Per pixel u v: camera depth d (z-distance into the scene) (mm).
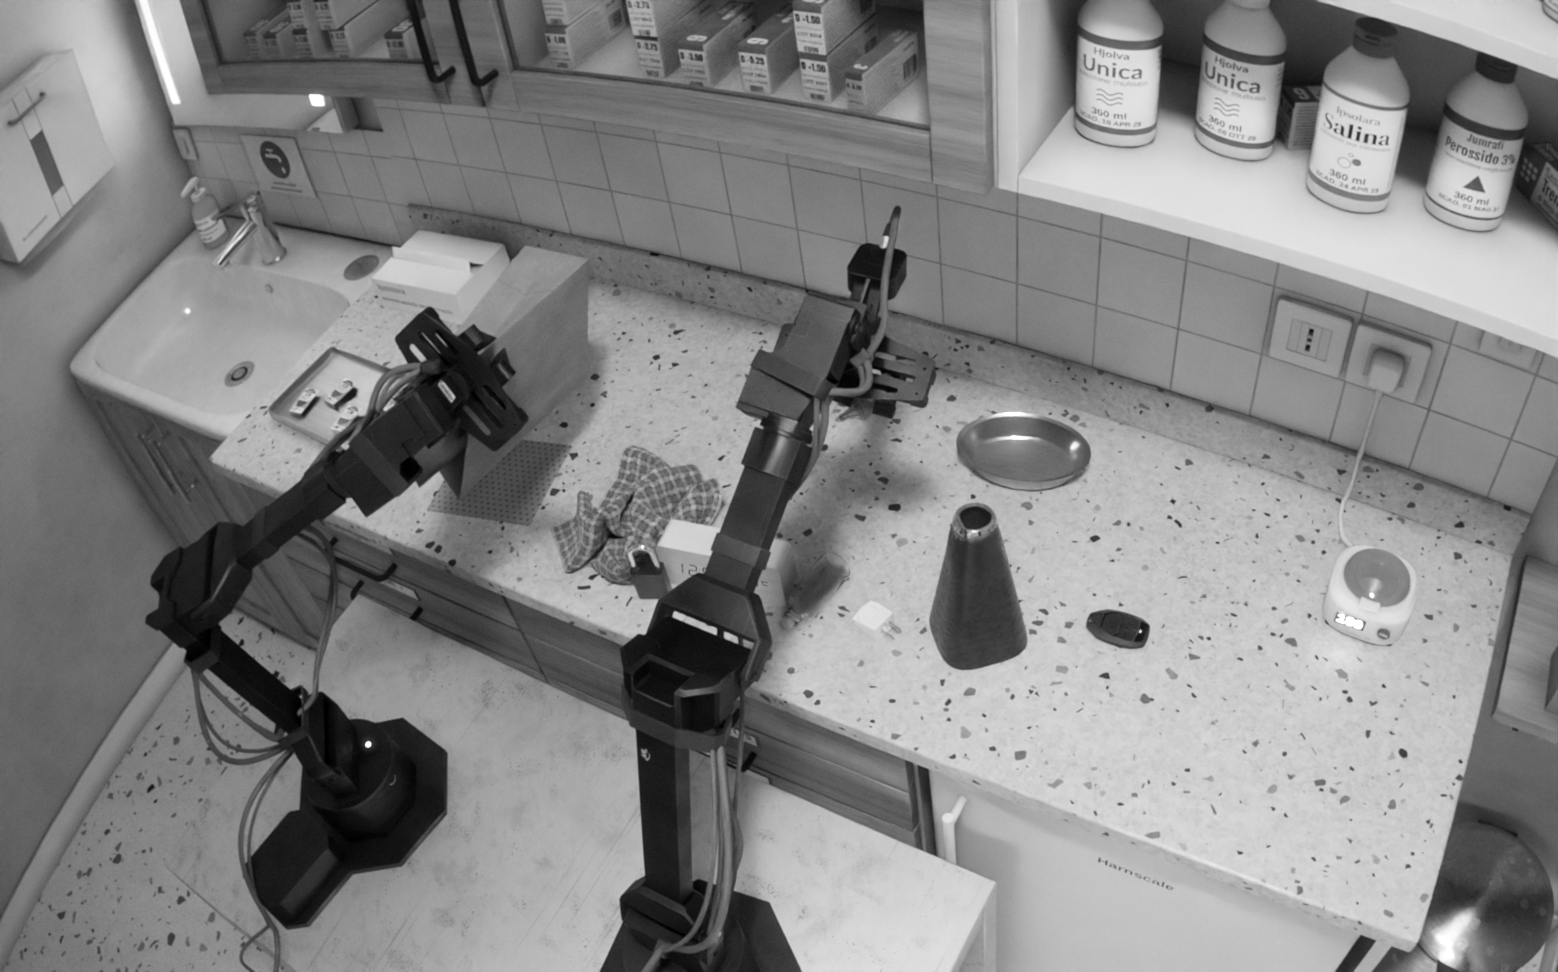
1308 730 1273
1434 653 1318
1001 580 1256
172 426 1820
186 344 2066
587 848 1369
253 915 1331
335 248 1956
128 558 2247
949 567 1254
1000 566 1242
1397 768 1241
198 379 2005
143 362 2025
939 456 1515
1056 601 1383
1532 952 1630
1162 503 1456
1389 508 1428
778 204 1499
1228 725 1282
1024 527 1445
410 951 1303
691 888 1131
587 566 1448
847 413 1219
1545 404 1206
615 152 1541
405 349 1077
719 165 1486
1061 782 1256
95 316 1931
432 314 1074
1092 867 1363
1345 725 1274
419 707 1489
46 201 1577
